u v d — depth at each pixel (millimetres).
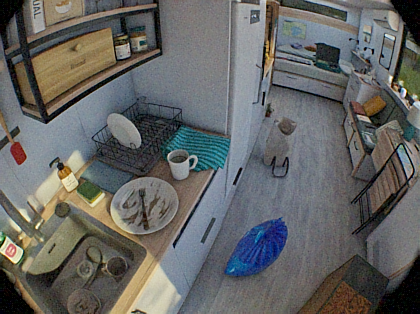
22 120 543
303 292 1164
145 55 805
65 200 739
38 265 516
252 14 907
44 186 699
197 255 1118
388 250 939
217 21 737
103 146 990
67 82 536
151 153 968
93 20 497
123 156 953
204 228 1093
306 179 2046
